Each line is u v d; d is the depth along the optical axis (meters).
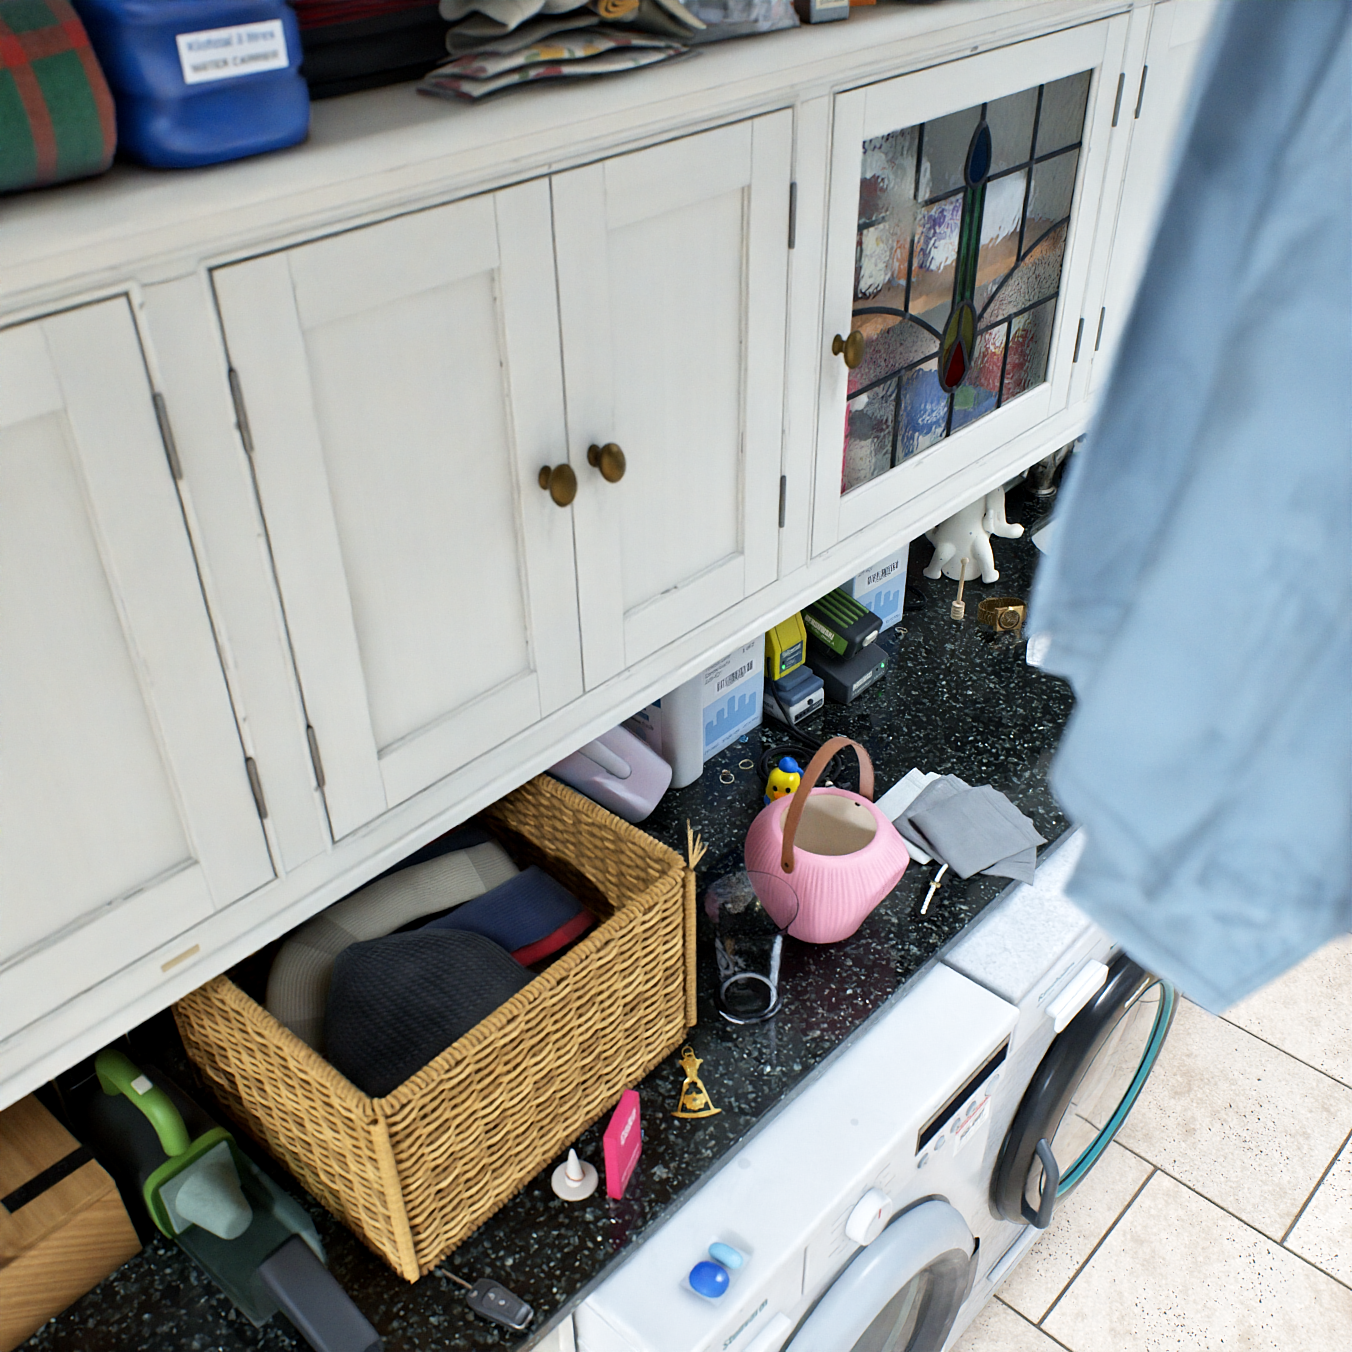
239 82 0.855
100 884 1.057
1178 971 0.587
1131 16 1.653
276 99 0.871
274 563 1.047
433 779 1.276
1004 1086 1.762
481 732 1.300
